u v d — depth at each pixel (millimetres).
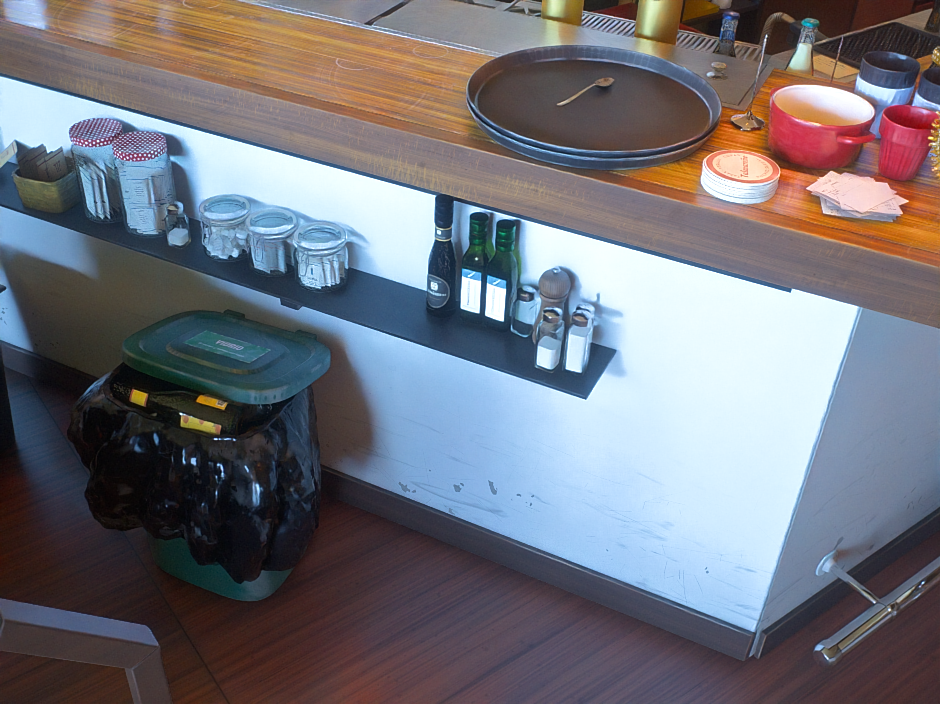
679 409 1783
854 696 1972
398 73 1760
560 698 1945
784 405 1682
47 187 2031
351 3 2026
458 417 2038
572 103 1643
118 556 2182
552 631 2068
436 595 2130
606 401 1846
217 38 1858
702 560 1948
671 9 1921
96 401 1883
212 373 1881
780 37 3949
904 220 1415
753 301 1606
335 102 1656
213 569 2057
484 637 2050
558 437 1946
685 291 1651
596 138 1546
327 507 2317
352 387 2131
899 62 1602
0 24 1875
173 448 1812
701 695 1962
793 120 1491
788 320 1596
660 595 2050
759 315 1614
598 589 2103
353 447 2233
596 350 1770
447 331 1798
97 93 1836
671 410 1792
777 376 1659
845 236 1374
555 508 2052
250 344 1994
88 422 1887
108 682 1938
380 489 2256
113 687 1930
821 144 1491
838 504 1893
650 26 1942
